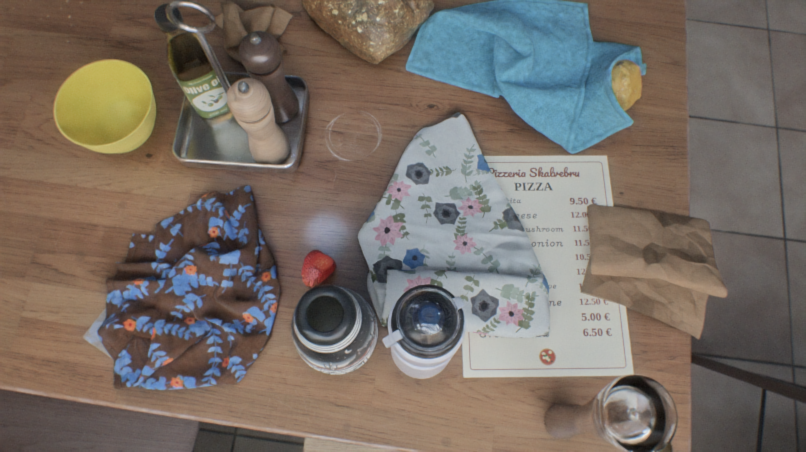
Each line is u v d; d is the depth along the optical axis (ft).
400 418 2.375
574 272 2.558
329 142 2.750
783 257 5.148
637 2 2.999
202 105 2.610
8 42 2.918
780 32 5.874
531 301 2.407
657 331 2.485
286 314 2.503
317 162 2.718
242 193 2.621
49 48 2.906
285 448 4.657
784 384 3.448
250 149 2.636
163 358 2.355
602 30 2.945
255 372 2.429
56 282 2.542
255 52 2.314
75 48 2.906
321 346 1.950
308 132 2.765
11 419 3.286
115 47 2.908
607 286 2.513
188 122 2.760
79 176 2.694
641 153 2.738
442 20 2.909
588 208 2.634
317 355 2.033
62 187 2.678
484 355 2.449
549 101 2.694
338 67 2.873
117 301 2.480
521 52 2.765
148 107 2.697
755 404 4.765
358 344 2.066
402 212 2.555
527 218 2.634
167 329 2.399
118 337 2.417
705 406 4.761
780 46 5.822
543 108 2.699
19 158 2.722
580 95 2.686
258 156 2.623
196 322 2.456
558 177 2.695
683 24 2.959
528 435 2.356
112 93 2.688
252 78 2.450
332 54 2.896
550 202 2.657
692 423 4.720
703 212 5.276
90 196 2.664
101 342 2.435
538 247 2.593
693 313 2.512
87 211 2.642
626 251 2.485
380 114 2.795
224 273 2.451
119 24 2.950
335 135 2.761
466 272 2.438
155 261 2.561
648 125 2.783
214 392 2.403
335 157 2.726
